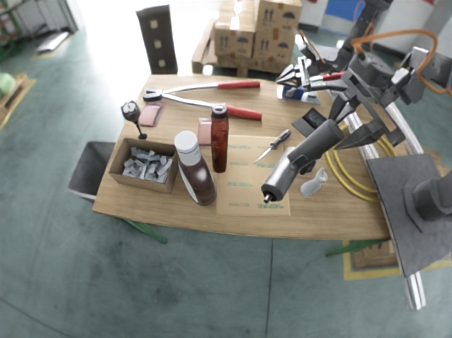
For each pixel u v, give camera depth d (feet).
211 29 7.134
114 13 9.667
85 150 3.211
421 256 1.389
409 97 0.756
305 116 2.318
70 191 2.782
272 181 1.191
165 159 1.889
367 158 2.015
